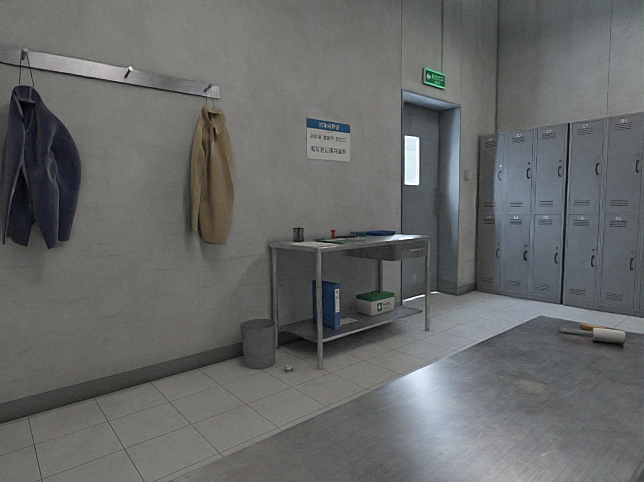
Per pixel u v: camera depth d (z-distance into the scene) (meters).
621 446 0.910
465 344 2.968
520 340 1.628
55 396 2.103
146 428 1.902
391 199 3.728
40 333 2.045
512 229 4.370
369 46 3.416
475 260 4.778
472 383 1.247
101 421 1.970
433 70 4.012
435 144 4.540
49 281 2.056
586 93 4.128
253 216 2.800
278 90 2.864
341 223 3.342
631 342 1.580
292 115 2.955
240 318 2.787
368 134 3.478
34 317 2.024
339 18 3.183
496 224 4.503
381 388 1.224
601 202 3.720
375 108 3.513
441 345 2.956
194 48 2.457
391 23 3.573
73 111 2.074
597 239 3.767
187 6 2.413
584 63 4.120
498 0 4.735
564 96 4.284
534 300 4.259
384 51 3.539
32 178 1.887
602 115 4.037
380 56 3.511
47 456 1.694
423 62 3.901
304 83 3.006
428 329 3.291
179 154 2.441
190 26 2.432
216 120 2.455
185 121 2.452
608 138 3.642
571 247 3.941
